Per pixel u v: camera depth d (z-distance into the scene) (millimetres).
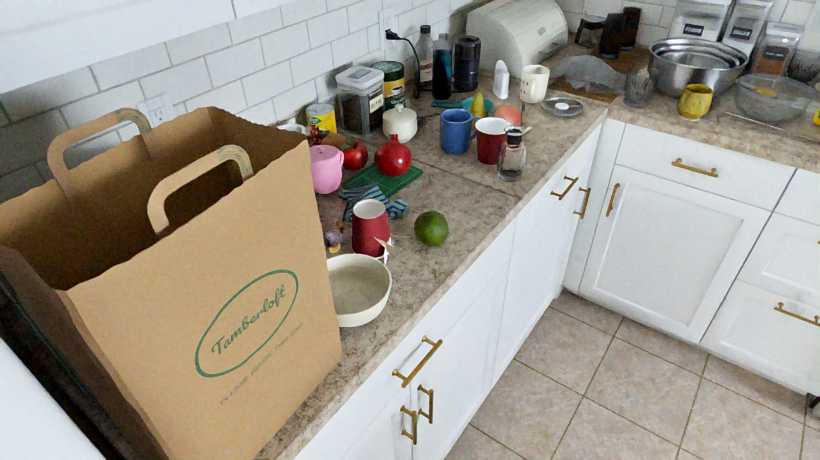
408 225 1066
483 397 1593
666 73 1474
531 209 1254
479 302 1182
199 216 442
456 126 1237
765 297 1532
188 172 431
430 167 1249
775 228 1408
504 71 1581
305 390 727
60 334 498
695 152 1433
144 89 964
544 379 1805
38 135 843
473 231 1046
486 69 1747
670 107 1497
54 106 847
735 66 1451
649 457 1570
